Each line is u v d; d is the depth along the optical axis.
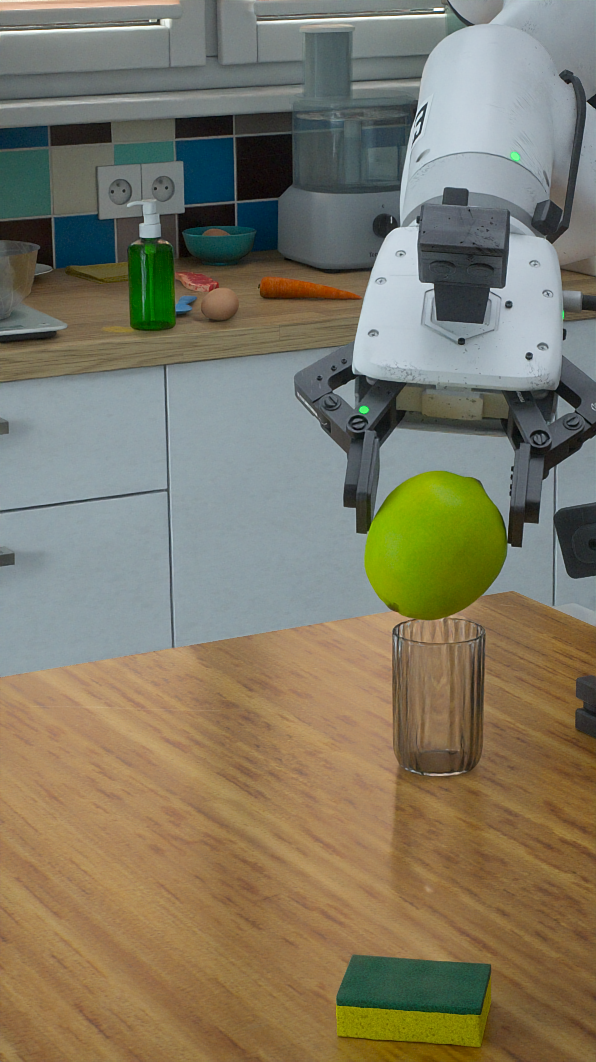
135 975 1.393
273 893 1.505
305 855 1.564
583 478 3.447
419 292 1.188
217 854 1.568
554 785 1.681
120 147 3.650
